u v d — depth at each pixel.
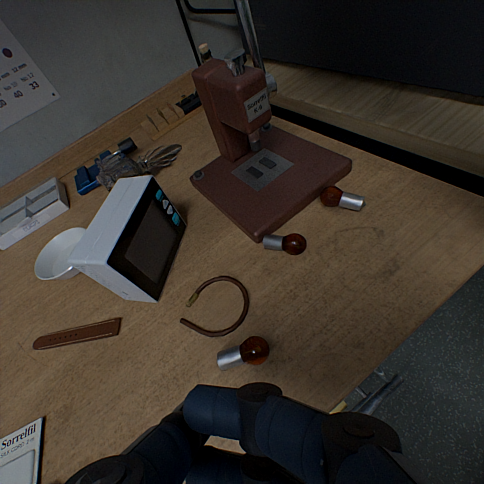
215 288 0.266
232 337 0.232
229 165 0.346
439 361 0.799
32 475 0.209
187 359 0.232
